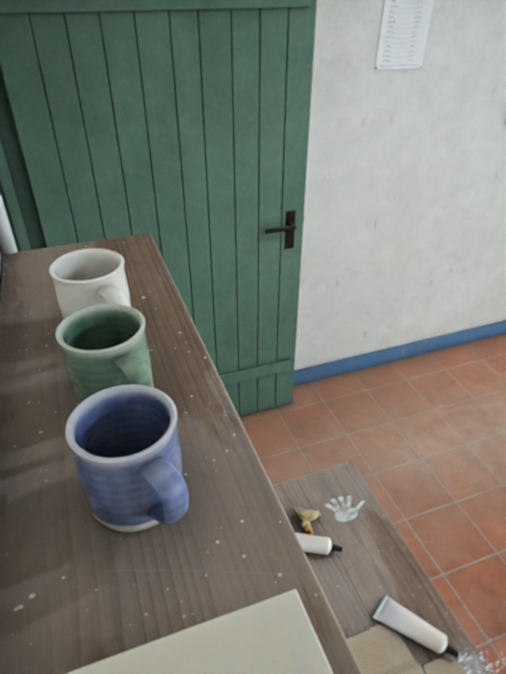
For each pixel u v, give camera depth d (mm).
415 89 2069
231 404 485
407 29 1921
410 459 2367
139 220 1824
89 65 1510
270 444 2436
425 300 2777
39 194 1660
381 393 2727
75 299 520
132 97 1597
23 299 633
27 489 406
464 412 2615
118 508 355
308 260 2357
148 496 354
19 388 502
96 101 1568
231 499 400
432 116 2165
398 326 2817
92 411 376
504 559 1973
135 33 1507
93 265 574
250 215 1965
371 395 2714
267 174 1896
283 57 1686
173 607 333
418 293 2728
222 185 1859
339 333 2689
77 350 418
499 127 2315
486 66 2123
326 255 2377
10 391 498
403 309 2756
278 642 250
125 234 1835
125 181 1732
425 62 2020
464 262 2719
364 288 2574
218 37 1587
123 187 1740
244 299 2176
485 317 3037
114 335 493
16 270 692
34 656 309
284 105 1776
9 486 409
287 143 1856
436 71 2058
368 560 1110
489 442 2452
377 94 2025
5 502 397
